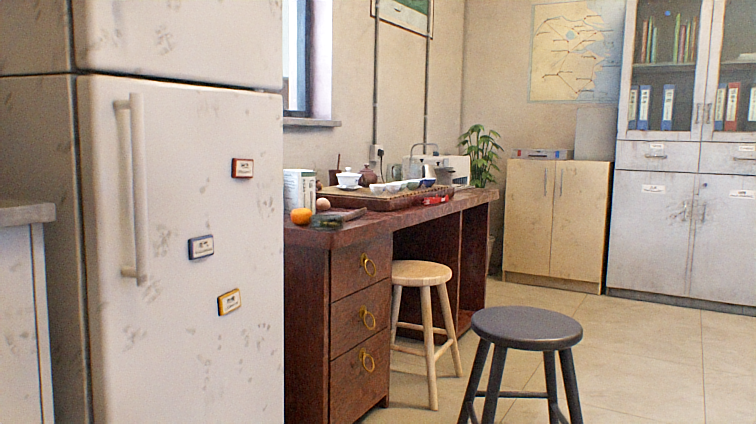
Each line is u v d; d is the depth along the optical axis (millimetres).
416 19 3358
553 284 3584
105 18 976
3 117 1102
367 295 1782
